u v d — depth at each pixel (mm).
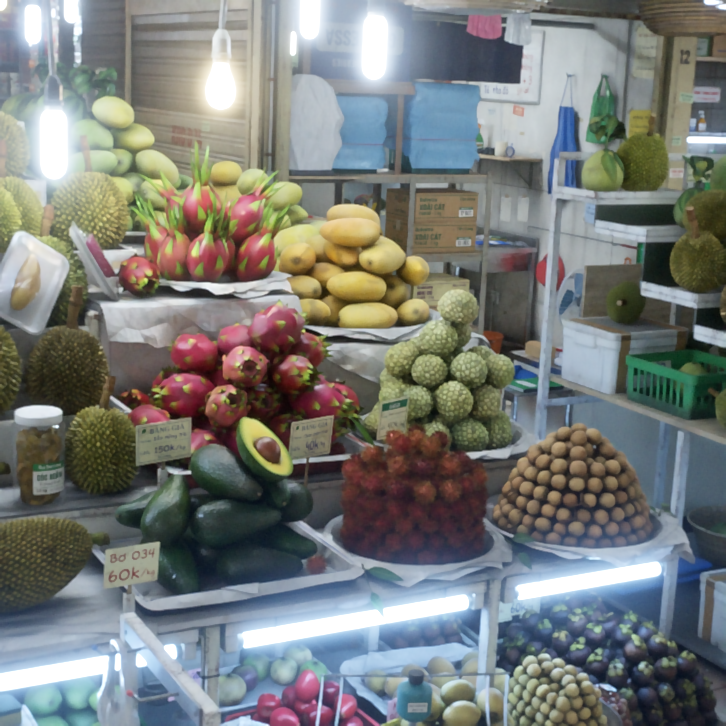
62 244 3212
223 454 2752
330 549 2890
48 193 3773
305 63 6526
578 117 8219
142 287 3279
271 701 2952
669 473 5709
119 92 8210
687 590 5013
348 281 3652
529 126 8677
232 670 3183
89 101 8760
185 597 2591
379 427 3150
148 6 7544
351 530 2935
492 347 8785
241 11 6428
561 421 5465
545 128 8526
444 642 3511
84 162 3467
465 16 7603
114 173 3789
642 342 4870
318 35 6571
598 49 8009
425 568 2810
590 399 5257
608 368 4851
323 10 6555
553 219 5002
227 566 2676
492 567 2933
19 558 2504
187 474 2975
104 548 2853
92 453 2844
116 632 2513
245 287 3381
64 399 2986
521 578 2962
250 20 6320
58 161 2993
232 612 2632
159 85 7519
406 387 3381
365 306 3666
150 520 2643
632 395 4771
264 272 3471
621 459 3110
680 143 7545
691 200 4568
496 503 3296
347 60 6670
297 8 7114
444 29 7616
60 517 2825
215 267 3325
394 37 6761
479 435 3295
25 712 2428
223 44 3123
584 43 8122
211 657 2632
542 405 5150
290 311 3159
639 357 4800
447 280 7300
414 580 2783
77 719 2796
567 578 3051
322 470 3145
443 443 2967
